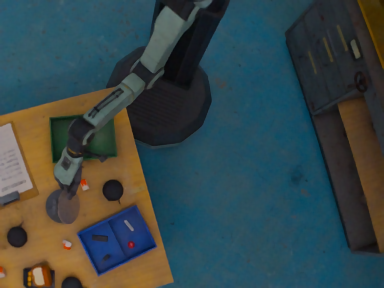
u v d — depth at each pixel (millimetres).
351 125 2351
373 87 1951
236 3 2802
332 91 2360
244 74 2736
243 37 2773
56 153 1652
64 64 2553
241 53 2754
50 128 1627
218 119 2664
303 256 2630
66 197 1558
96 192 1661
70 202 1579
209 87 2493
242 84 2724
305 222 2664
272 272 2584
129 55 2401
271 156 2688
